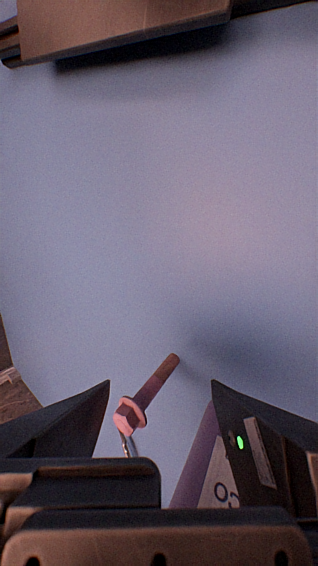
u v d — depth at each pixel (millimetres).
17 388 599
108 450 367
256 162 109
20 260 346
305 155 97
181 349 183
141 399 139
